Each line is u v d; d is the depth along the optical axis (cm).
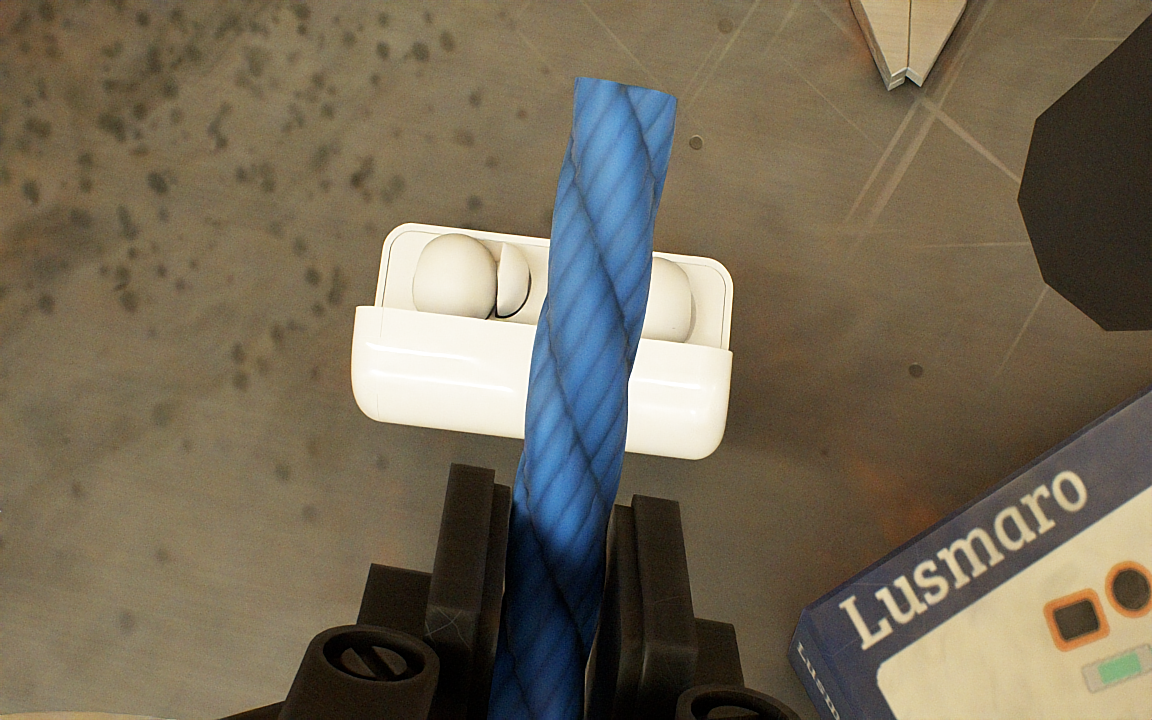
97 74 37.7
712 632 20.7
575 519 20.5
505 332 30.2
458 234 32.5
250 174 37.0
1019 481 32.6
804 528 34.8
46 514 34.7
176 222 36.7
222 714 33.5
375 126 37.4
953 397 35.7
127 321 36.0
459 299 31.9
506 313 32.7
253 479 35.0
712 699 18.0
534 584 20.8
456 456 35.2
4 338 35.8
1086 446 32.8
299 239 36.6
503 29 38.2
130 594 34.2
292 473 35.0
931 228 36.8
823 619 31.7
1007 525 32.3
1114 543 32.2
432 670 17.4
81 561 34.4
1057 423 35.5
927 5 37.7
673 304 31.9
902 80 37.6
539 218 36.8
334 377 35.7
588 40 38.1
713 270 33.1
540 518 20.6
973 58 38.1
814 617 31.8
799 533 34.8
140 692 33.7
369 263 36.4
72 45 37.9
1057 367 35.9
